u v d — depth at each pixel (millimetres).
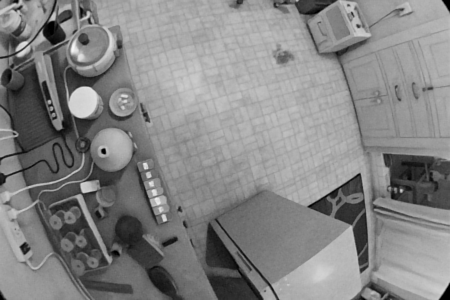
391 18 1118
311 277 778
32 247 462
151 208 657
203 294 704
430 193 1442
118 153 523
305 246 854
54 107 529
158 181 636
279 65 1651
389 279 1725
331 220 926
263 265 865
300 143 1710
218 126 1546
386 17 1147
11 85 458
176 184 1486
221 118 1549
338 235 807
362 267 1998
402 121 1377
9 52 511
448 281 968
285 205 1276
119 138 532
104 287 611
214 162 1546
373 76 1523
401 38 1108
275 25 1639
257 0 1597
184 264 685
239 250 1081
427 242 1305
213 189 1549
